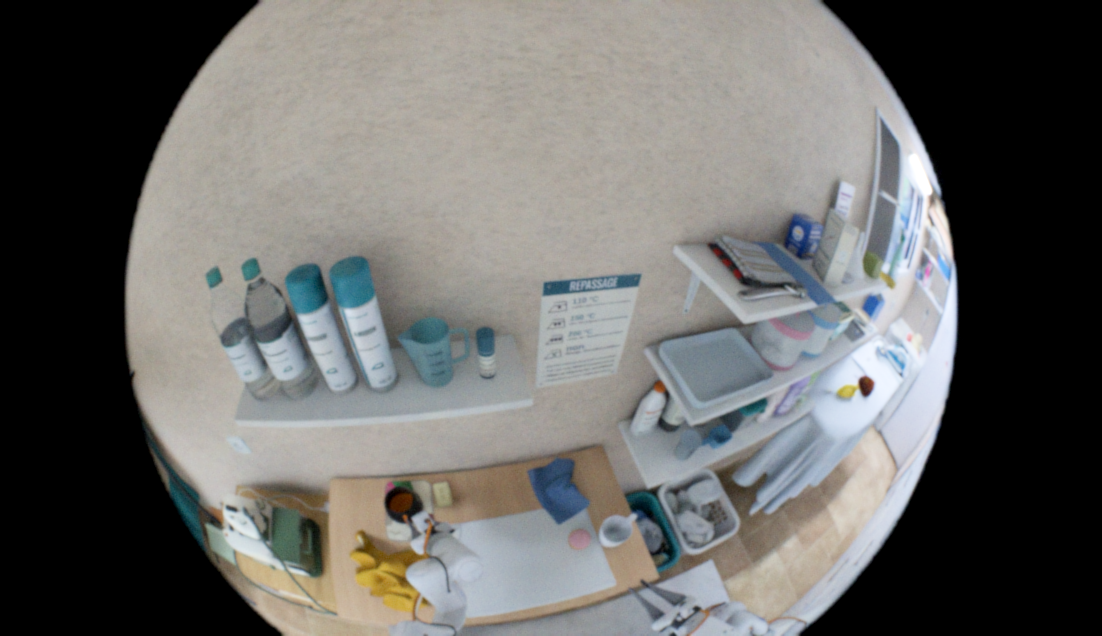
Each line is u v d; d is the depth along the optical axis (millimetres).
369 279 462
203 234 387
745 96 507
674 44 429
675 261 712
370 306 476
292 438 746
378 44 340
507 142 489
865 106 536
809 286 586
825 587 711
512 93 443
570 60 427
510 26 375
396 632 315
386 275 565
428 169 482
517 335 721
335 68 339
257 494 827
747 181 631
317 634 725
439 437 868
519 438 955
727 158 588
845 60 427
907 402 1479
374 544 729
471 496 908
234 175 364
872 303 1158
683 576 827
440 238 555
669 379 762
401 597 593
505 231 579
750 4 364
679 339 829
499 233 578
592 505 904
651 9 383
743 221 695
